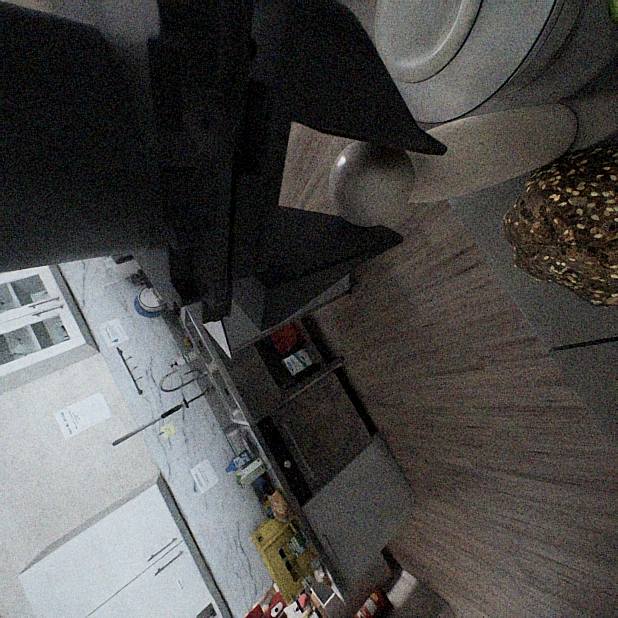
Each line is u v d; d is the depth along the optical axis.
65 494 1.914
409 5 0.165
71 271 2.331
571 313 0.248
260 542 2.021
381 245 0.124
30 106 0.053
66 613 1.521
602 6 0.173
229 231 0.071
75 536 1.638
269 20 0.050
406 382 1.779
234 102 0.058
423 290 1.402
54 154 0.057
